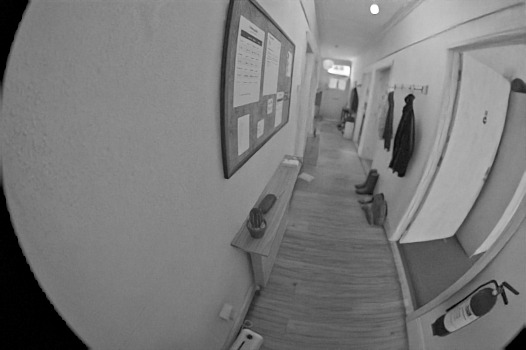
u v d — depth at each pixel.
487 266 0.265
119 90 0.152
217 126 0.451
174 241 0.279
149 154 0.229
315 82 3.908
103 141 0.133
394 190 1.732
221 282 0.481
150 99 0.218
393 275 1.037
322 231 1.655
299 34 1.320
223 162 0.500
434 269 0.961
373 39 3.158
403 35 1.765
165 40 0.215
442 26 0.909
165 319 0.154
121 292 0.090
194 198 0.368
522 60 0.602
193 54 0.299
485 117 0.897
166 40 0.217
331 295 0.925
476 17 0.477
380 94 3.231
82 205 0.084
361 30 2.870
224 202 0.530
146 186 0.220
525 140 0.554
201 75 0.344
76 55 0.063
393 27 2.098
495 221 0.744
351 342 0.494
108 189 0.138
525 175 0.524
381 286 0.949
